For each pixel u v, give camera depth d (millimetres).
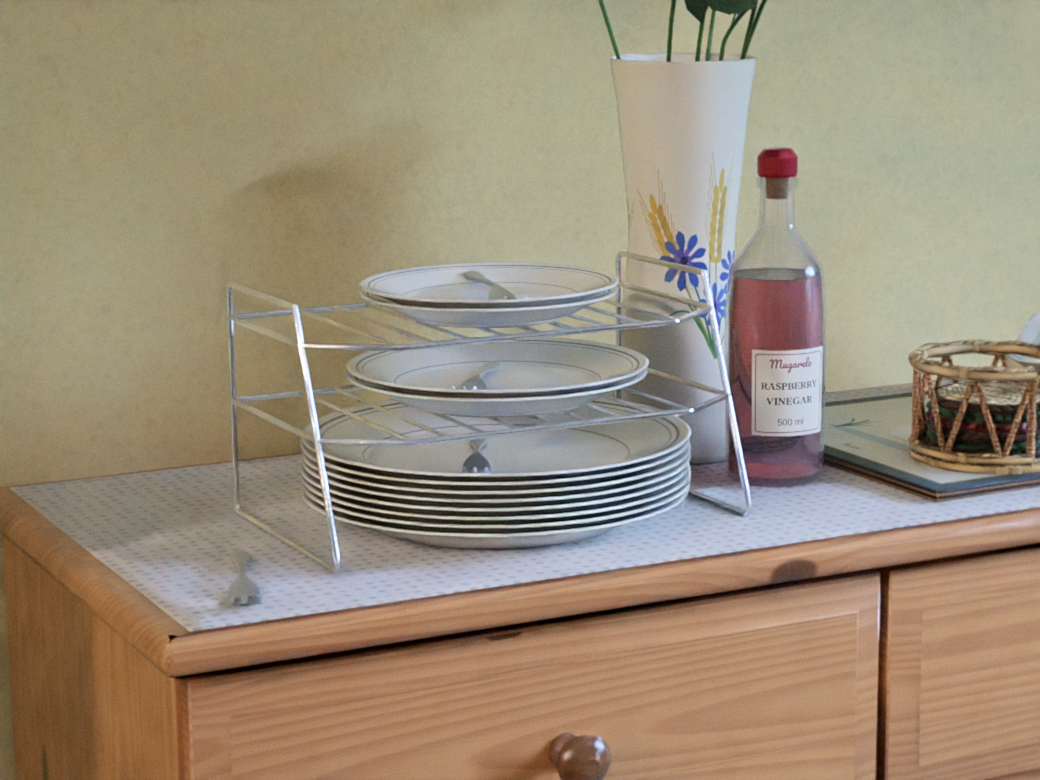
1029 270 2201
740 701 1576
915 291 2144
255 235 1837
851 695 1617
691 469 1774
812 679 1600
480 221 1926
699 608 1555
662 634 1542
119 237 1786
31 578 1691
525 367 1677
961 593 1646
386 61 1864
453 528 1508
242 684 1415
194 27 1786
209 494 1708
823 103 2063
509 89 1918
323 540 1581
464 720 1483
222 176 1816
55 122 1749
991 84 2145
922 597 1632
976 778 1687
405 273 1658
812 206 2076
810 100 2056
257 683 1419
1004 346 1795
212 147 1809
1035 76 2166
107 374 1800
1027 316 2209
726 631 1562
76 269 1775
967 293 2172
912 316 2147
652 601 1514
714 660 1561
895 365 2147
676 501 1580
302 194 1850
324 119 1848
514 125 1926
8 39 1722
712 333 1646
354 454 1604
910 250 2133
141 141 1782
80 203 1768
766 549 1555
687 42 1989
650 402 1785
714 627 1559
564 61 1937
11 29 1722
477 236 1927
